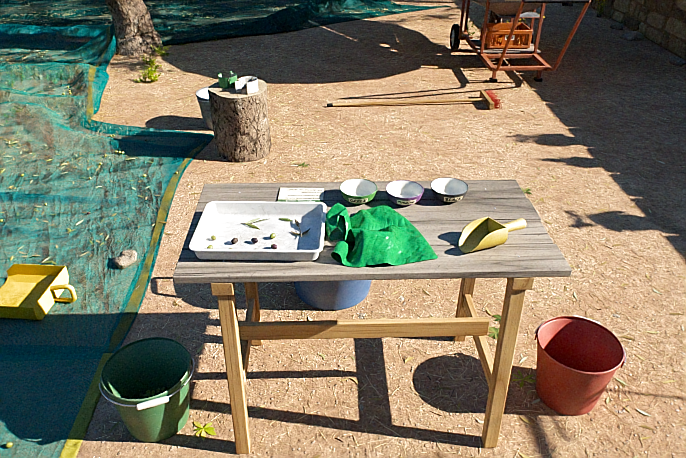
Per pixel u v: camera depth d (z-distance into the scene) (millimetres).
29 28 6473
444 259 1683
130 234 3155
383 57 5866
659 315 2606
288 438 2058
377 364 2355
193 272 1630
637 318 2589
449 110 4669
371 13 7429
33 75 5306
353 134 4271
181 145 4109
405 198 1887
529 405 2183
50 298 2632
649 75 5399
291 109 4684
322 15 7357
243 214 1878
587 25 6956
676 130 4333
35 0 8090
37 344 2451
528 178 3696
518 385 2264
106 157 3936
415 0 8122
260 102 3737
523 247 1734
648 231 3181
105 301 2677
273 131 4319
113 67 5596
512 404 2187
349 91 5039
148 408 1913
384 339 2474
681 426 2101
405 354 2403
